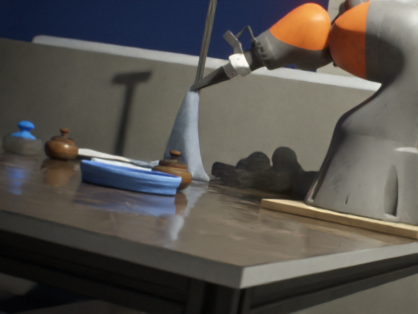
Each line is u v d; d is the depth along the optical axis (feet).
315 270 2.948
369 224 4.832
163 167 5.212
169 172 5.184
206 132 11.016
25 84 12.126
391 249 3.996
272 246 3.004
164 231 2.864
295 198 6.533
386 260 4.075
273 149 10.655
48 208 2.932
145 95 11.391
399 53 5.114
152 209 3.632
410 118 5.171
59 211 2.900
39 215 2.680
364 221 4.845
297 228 4.012
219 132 10.947
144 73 11.424
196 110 6.884
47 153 6.494
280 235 3.489
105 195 3.927
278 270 2.599
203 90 11.079
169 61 12.053
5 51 12.302
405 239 4.585
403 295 9.915
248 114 10.818
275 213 4.804
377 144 5.115
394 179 5.124
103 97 11.631
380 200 5.040
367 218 5.006
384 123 5.122
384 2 5.310
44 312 7.893
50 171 4.948
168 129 11.223
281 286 2.742
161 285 2.466
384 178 5.085
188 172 5.274
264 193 7.085
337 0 12.946
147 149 11.316
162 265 2.431
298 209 5.000
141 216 3.239
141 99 11.409
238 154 10.825
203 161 10.999
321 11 6.666
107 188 4.399
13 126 12.146
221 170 7.960
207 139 11.002
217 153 10.934
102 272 2.581
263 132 10.723
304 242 3.371
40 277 2.623
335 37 5.335
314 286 3.179
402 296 9.918
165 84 11.293
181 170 5.232
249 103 10.825
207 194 5.468
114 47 12.464
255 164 7.294
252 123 10.788
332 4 12.971
